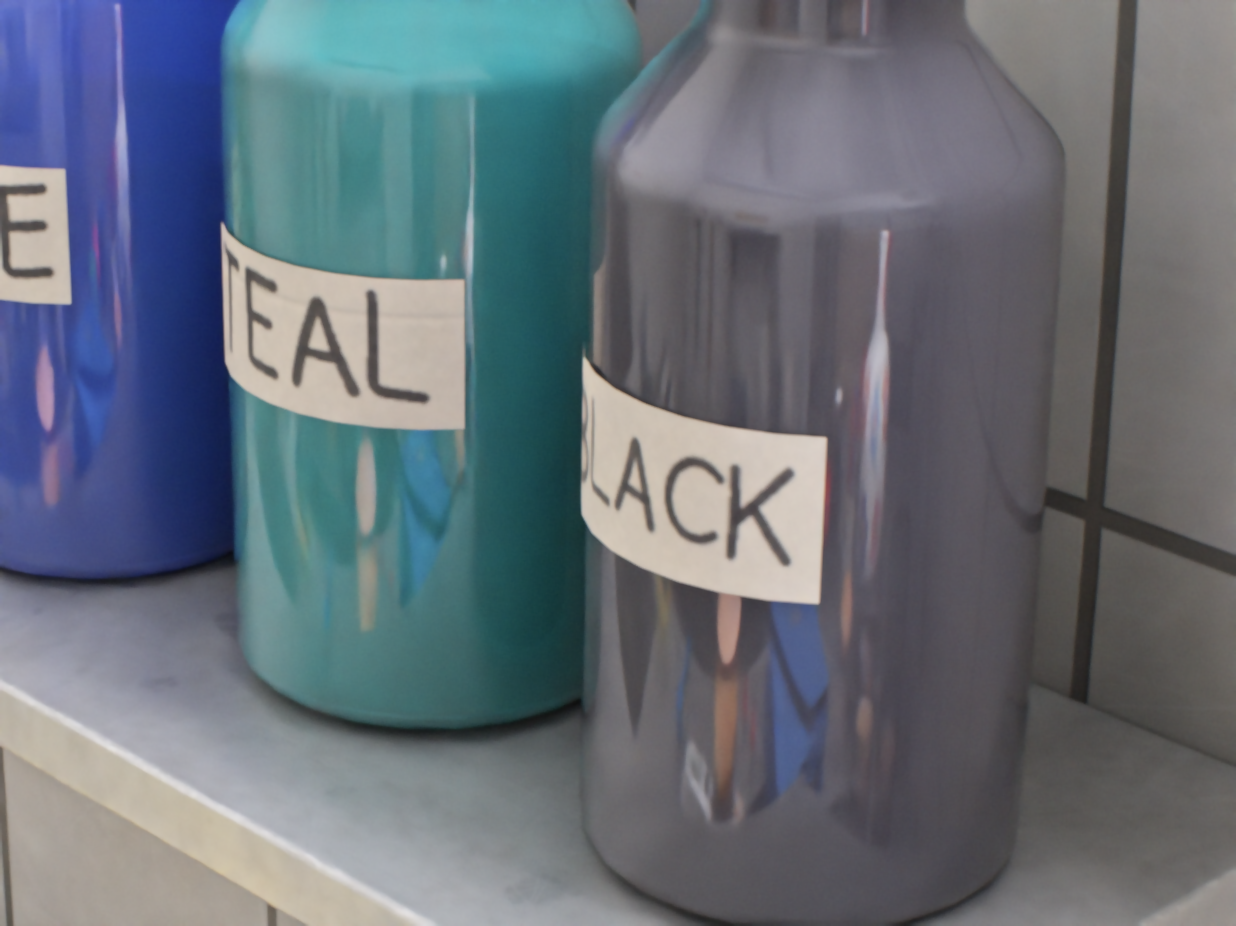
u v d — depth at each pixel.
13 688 0.508
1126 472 0.475
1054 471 0.486
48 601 0.537
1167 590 0.475
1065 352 0.478
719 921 0.436
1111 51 0.456
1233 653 0.468
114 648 0.520
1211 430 0.460
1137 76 0.454
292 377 0.472
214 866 0.475
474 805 0.468
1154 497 0.472
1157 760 0.474
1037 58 0.467
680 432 0.408
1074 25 0.460
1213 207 0.450
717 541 0.410
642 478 0.416
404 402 0.465
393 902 0.443
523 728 0.490
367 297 0.461
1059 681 0.496
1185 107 0.449
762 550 0.408
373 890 0.447
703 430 0.406
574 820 0.463
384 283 0.459
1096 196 0.466
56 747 0.501
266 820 0.465
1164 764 0.473
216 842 0.473
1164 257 0.459
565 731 0.489
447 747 0.485
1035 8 0.465
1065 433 0.482
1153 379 0.466
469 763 0.480
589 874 0.449
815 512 0.404
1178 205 0.454
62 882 0.752
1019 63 0.470
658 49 0.529
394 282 0.459
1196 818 0.457
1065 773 0.471
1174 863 0.446
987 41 0.474
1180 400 0.463
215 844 0.473
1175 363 0.462
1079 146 0.466
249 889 0.469
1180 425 0.465
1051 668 0.497
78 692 0.505
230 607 0.533
